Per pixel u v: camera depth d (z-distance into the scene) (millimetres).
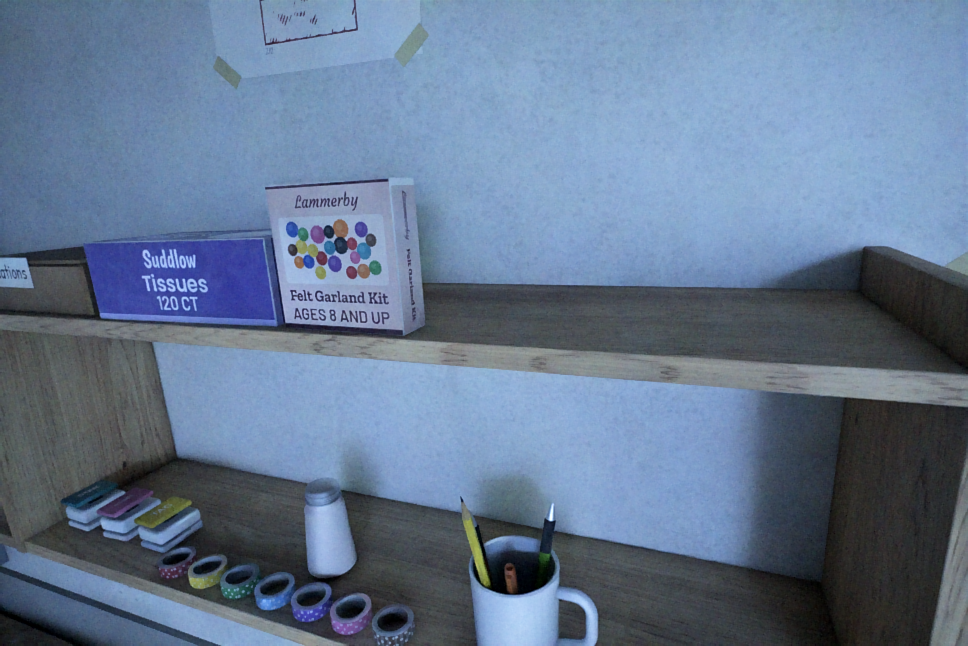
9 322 594
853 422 481
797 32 458
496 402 661
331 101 641
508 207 592
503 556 521
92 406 790
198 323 495
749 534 584
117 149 794
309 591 581
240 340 468
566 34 526
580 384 614
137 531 712
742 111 487
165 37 709
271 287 457
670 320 415
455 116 589
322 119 652
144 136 767
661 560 611
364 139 637
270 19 642
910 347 323
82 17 754
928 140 443
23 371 706
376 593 584
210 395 855
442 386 685
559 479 656
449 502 729
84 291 544
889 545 384
